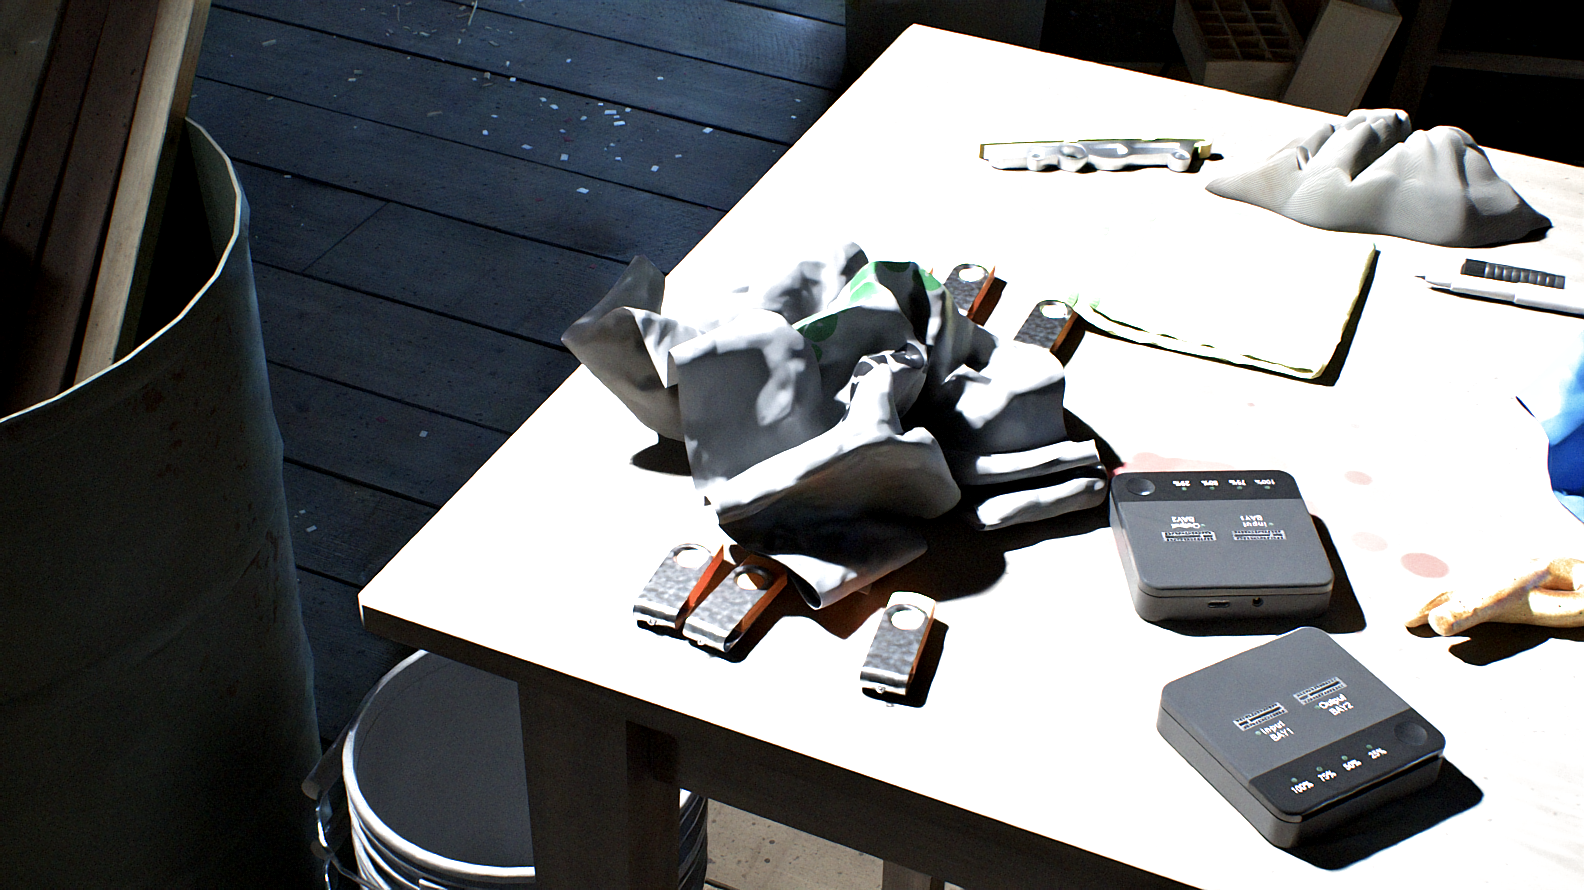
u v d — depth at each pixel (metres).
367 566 2.113
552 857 1.033
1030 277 1.125
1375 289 1.124
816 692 0.868
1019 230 1.163
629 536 0.945
